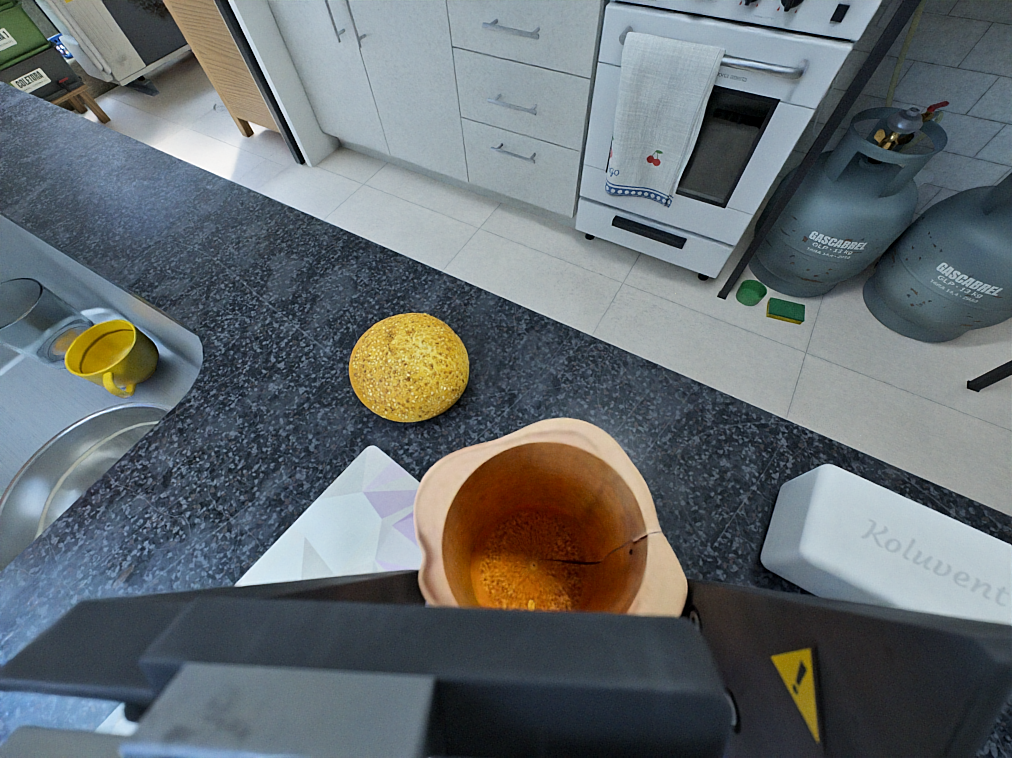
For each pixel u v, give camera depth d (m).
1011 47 1.049
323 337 0.285
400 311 0.293
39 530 0.363
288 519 0.226
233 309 0.302
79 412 0.489
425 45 1.269
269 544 0.220
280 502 0.231
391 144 1.680
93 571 0.218
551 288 1.467
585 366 0.263
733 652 0.089
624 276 1.476
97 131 0.433
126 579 0.215
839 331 1.317
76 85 2.016
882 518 0.173
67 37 2.042
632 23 0.933
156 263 0.330
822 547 0.169
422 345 0.234
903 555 0.166
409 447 0.243
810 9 0.785
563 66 1.108
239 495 0.234
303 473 0.238
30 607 0.211
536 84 1.183
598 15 0.980
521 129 1.319
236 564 0.216
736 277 1.316
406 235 1.640
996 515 0.208
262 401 0.263
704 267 1.328
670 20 0.894
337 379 0.268
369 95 1.540
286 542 0.217
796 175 1.012
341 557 0.212
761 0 0.809
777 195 1.263
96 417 0.383
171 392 0.496
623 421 0.243
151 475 0.242
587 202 1.370
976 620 0.054
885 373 1.237
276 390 0.266
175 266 0.328
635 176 1.129
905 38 1.059
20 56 1.833
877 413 1.177
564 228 1.612
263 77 1.591
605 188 1.203
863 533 0.171
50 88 1.954
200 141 2.050
